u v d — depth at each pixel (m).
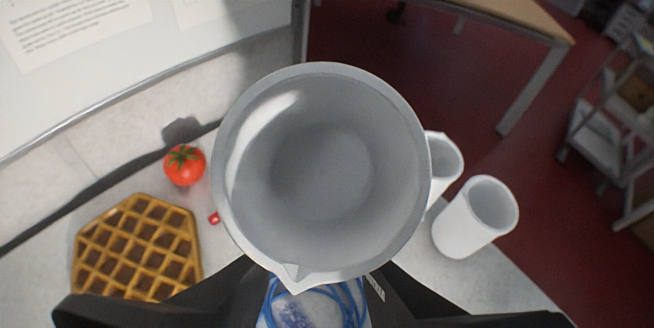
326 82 0.100
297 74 0.092
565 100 2.044
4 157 0.213
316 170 0.185
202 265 0.299
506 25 1.074
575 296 1.011
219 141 0.092
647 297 0.991
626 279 1.061
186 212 0.326
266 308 0.281
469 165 1.437
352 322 0.283
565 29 3.465
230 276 0.083
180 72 0.328
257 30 0.371
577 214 1.306
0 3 0.141
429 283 0.320
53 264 0.272
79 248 0.278
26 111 0.212
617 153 1.443
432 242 0.354
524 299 0.310
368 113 0.121
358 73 0.092
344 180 0.184
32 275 0.257
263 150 0.146
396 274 0.089
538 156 1.552
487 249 0.353
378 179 0.161
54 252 0.281
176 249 0.301
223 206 0.091
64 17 0.191
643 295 0.999
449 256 0.338
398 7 1.932
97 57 0.241
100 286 0.259
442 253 0.346
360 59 1.918
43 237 0.289
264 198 0.143
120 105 0.313
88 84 0.251
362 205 0.174
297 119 0.158
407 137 0.095
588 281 1.058
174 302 0.066
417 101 1.707
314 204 0.184
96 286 0.258
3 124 0.198
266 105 0.105
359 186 0.184
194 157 0.348
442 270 0.332
